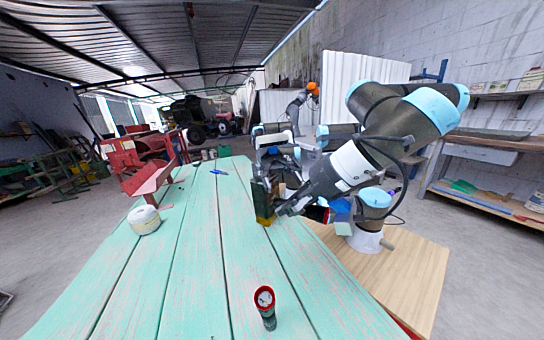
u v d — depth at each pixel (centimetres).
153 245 47.9
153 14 249.8
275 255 42.4
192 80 783.9
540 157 113.1
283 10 313.8
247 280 36.1
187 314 29.2
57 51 274.5
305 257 41.0
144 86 666.9
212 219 59.7
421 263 40.1
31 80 316.2
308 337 25.0
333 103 128.4
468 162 158.9
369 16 220.4
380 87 20.3
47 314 27.9
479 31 127.4
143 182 72.6
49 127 345.9
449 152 137.3
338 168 20.7
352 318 27.0
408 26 179.3
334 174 20.6
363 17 229.4
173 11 257.5
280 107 299.0
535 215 104.8
